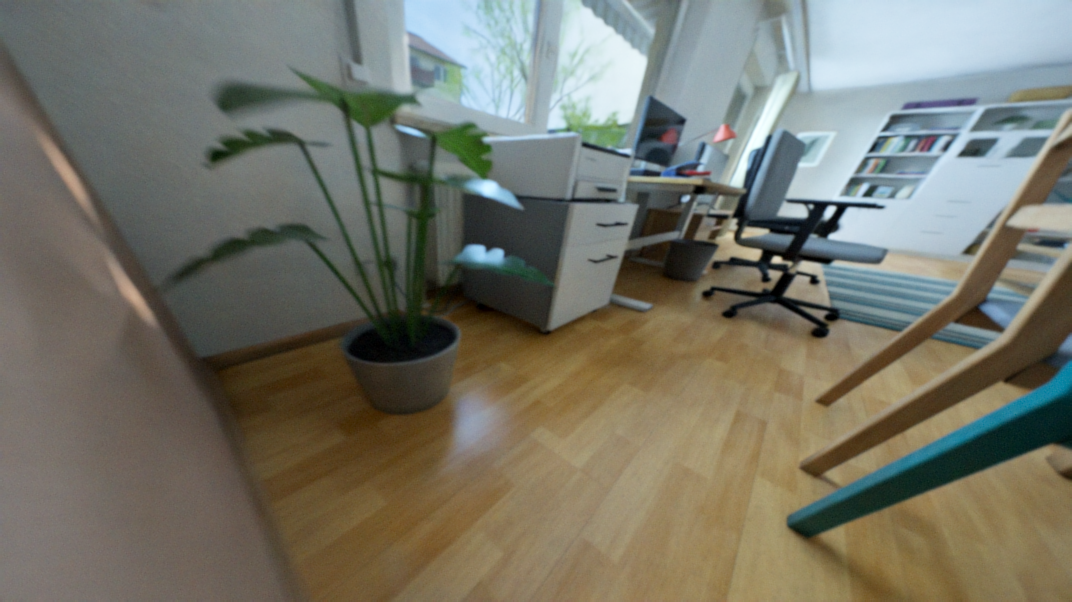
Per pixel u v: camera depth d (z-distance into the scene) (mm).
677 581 426
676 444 662
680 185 1117
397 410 677
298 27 641
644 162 1690
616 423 711
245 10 582
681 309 1457
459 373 858
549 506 516
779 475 603
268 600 280
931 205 3521
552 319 1008
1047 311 371
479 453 608
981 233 3552
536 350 1006
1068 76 2945
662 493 551
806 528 486
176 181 615
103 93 515
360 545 444
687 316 1377
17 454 101
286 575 369
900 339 684
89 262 292
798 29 2604
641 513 514
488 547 452
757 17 2296
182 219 644
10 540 84
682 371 940
